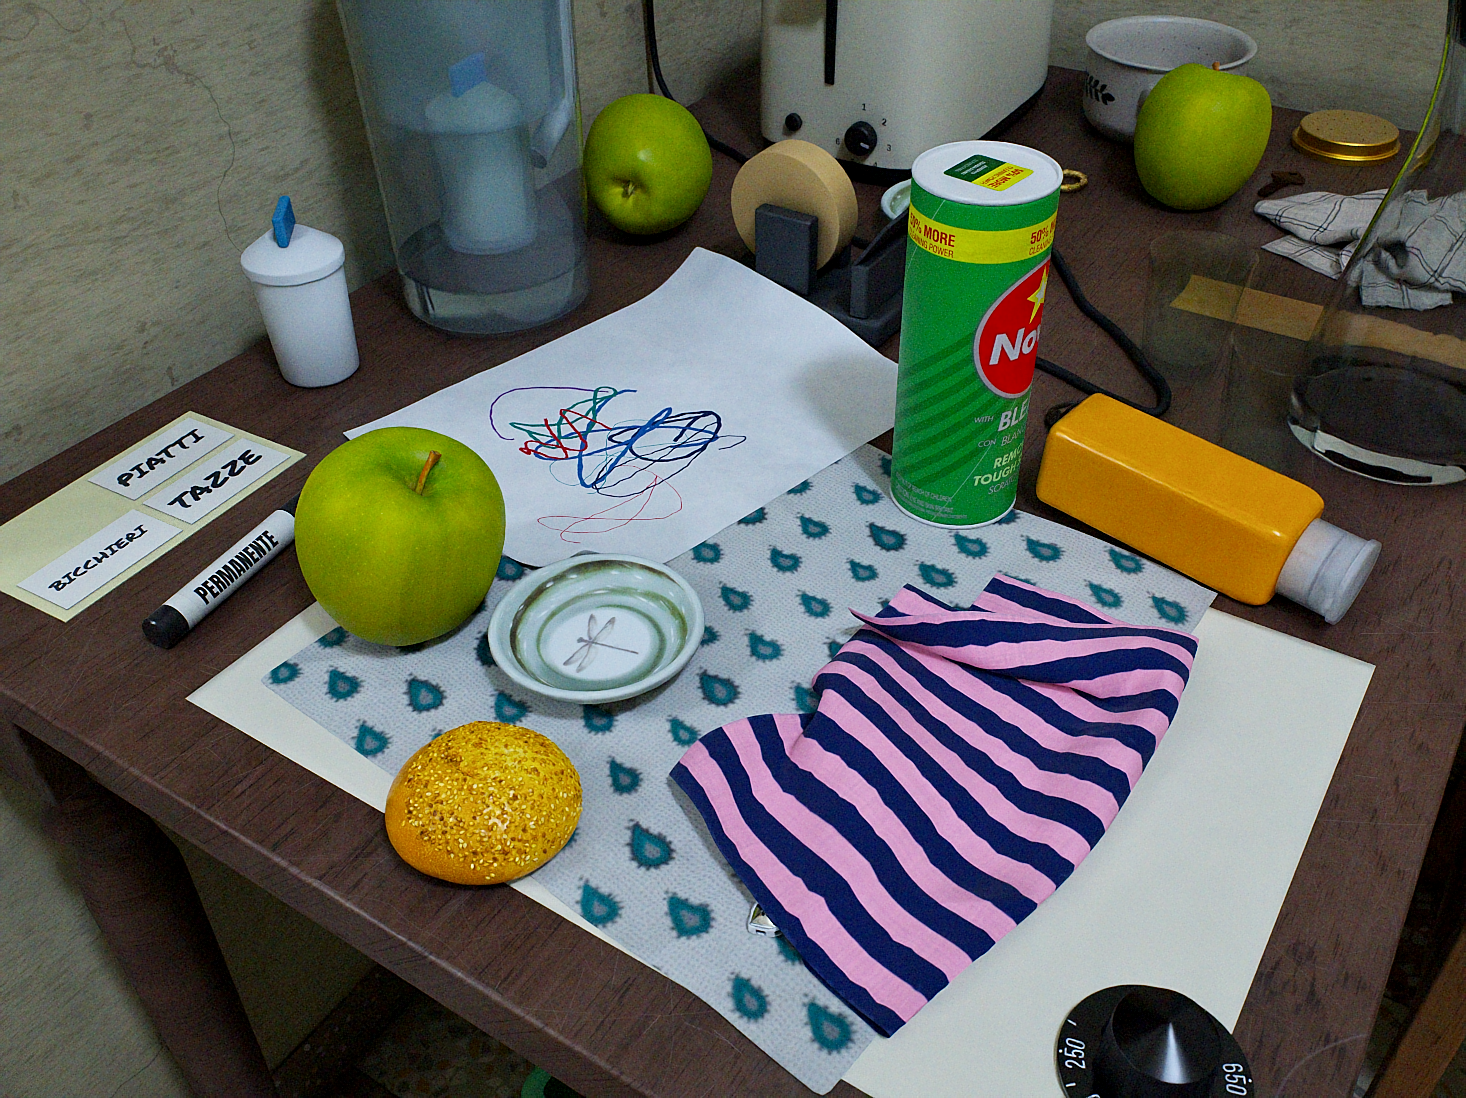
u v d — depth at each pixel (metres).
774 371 0.797
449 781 0.499
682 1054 0.452
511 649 0.586
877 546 0.664
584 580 0.622
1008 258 0.578
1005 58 1.022
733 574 0.648
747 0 1.235
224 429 0.755
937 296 0.597
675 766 0.545
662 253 0.922
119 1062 1.002
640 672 0.581
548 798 0.502
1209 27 1.074
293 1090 1.190
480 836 0.489
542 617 0.609
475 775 0.501
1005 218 0.566
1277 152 1.043
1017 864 0.503
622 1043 0.455
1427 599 0.629
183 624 0.612
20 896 0.871
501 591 0.641
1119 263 0.901
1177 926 0.489
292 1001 1.158
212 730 0.573
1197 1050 0.421
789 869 0.501
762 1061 0.449
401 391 0.785
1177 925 0.489
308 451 0.738
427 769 0.506
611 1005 0.467
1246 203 0.971
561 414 0.762
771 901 0.489
